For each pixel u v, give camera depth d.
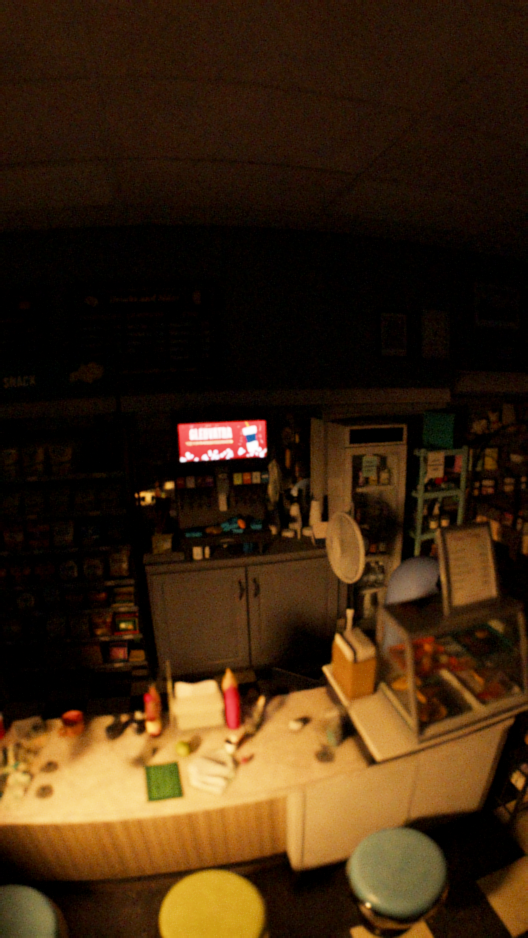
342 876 1.500
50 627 2.685
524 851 1.480
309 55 1.069
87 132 1.434
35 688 2.689
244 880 1.202
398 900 1.087
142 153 1.669
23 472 2.490
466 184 1.967
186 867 1.473
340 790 1.401
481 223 2.530
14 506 2.493
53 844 1.302
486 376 3.336
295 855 1.428
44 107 1.213
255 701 1.758
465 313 3.284
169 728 1.611
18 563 2.572
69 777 1.306
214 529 2.720
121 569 2.789
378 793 1.457
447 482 3.691
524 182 1.846
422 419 3.653
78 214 2.296
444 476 3.795
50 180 1.805
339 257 2.965
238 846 1.509
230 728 1.616
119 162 1.728
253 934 0.995
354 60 1.085
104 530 2.985
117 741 1.516
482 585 1.566
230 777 1.360
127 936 1.190
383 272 3.062
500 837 1.584
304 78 1.192
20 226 2.338
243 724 1.648
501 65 1.018
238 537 2.709
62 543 2.599
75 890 1.354
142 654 2.904
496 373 3.333
